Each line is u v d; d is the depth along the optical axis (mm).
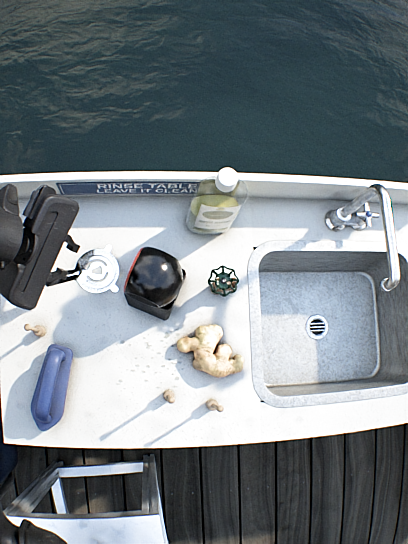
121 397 828
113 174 814
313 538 1639
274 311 1055
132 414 825
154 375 844
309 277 1082
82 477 1585
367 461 1733
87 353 835
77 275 860
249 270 904
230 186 684
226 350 838
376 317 1084
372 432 1759
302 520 1652
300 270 1074
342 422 871
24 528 418
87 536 870
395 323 1006
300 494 1674
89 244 875
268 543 1617
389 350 1025
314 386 991
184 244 899
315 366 1043
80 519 878
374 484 1723
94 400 820
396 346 997
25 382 808
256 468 1676
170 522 1591
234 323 882
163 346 857
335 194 925
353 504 1689
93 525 879
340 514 1673
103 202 895
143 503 997
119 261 876
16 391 803
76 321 844
